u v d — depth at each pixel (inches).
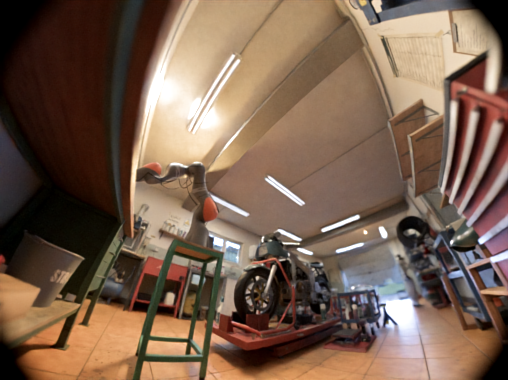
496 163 7.45
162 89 59.12
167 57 45.07
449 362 12.87
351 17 29.99
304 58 47.65
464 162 11.50
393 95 44.13
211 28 40.68
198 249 35.01
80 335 20.03
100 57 7.78
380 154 80.37
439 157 33.99
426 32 15.49
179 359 19.66
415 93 31.74
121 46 6.83
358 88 53.84
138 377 14.30
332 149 82.52
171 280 89.29
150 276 87.91
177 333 45.74
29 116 10.31
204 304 103.15
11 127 9.86
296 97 55.47
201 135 80.76
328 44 38.28
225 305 94.57
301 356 33.80
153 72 10.10
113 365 15.83
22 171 15.59
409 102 37.47
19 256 9.98
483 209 10.57
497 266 10.15
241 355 34.40
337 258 255.12
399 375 15.55
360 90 54.34
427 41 16.74
